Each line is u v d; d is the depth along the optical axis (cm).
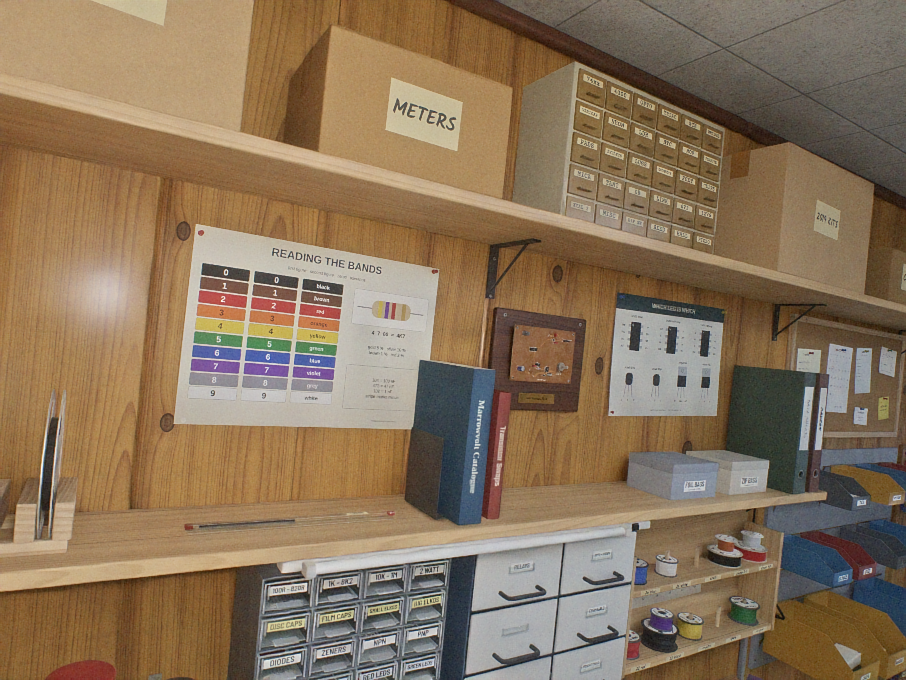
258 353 92.0
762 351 163.2
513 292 117.4
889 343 200.7
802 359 172.0
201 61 64.8
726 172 136.0
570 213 103.9
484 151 84.7
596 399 130.8
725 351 154.4
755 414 148.9
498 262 115.5
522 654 102.0
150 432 85.2
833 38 110.3
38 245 76.8
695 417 149.3
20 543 64.4
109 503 82.6
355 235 99.6
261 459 93.4
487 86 84.4
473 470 91.9
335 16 95.8
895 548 182.1
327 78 73.0
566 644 107.4
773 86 131.6
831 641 152.1
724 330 153.8
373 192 80.7
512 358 114.9
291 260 94.1
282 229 93.2
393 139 77.7
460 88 82.2
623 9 108.2
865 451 195.4
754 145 156.6
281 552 75.4
